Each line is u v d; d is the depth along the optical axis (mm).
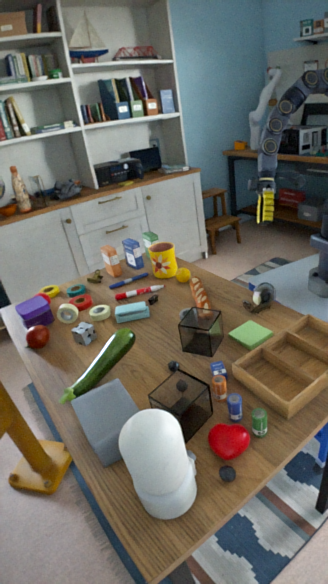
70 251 2153
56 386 699
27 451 1205
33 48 1886
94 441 493
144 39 2324
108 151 2481
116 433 507
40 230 1979
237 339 773
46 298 982
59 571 968
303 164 2601
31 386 1751
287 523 1067
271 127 796
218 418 596
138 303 906
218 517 445
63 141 2240
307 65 2821
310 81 792
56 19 1726
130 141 2566
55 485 1223
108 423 522
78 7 1947
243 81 3091
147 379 697
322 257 1028
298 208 3048
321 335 760
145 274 1113
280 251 2997
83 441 573
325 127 2721
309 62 2785
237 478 494
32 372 744
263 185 816
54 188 2105
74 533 1083
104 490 491
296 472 1226
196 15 2529
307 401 601
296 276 1186
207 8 2563
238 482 489
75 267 2214
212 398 637
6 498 1200
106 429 511
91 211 2154
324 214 975
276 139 805
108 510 463
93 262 2281
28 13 1772
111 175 2290
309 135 2618
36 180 1847
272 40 2984
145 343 804
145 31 2303
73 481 1264
